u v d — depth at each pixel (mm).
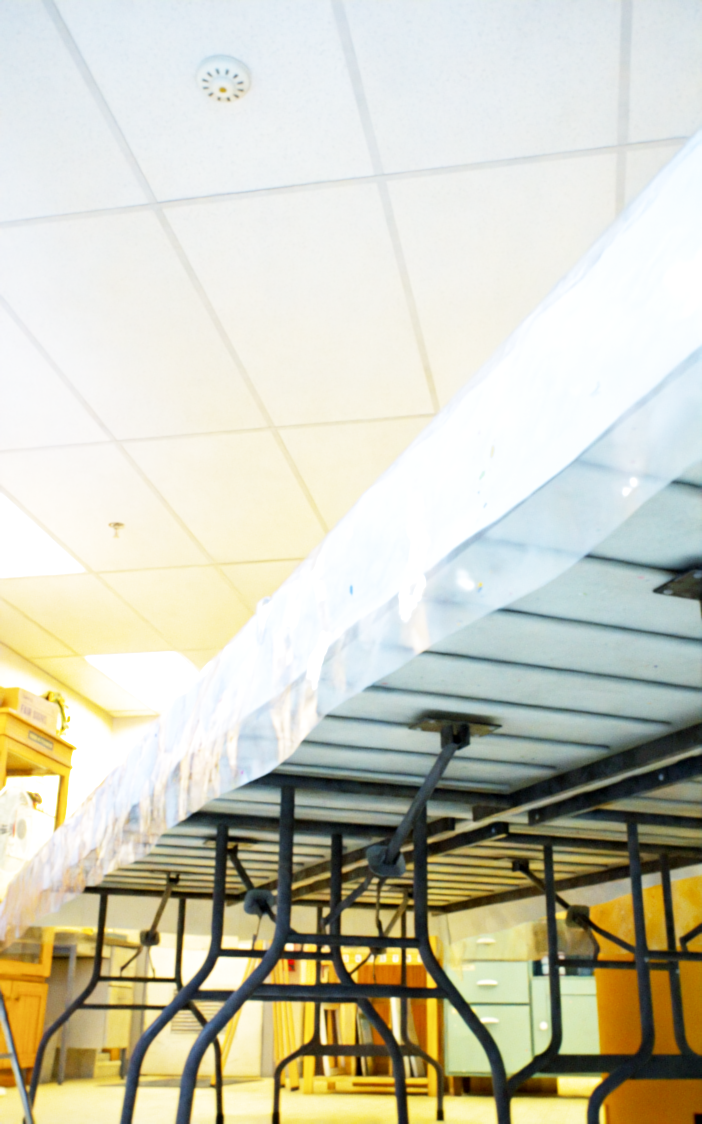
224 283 3334
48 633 6304
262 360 3715
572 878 3261
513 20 2458
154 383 3856
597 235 3118
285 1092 5364
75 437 4213
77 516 4858
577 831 2527
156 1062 7081
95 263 3254
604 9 2430
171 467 4436
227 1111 4073
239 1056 7002
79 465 4421
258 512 4813
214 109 2706
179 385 3866
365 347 3637
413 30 2486
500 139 2787
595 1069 2386
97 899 3743
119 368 3770
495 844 2781
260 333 3571
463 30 2484
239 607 5895
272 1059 6946
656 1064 2085
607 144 2799
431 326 3528
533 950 3594
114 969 6453
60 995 6429
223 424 4112
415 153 2834
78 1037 6323
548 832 2607
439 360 3706
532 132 2764
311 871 3076
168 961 7298
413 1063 5243
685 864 2799
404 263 3237
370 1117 3861
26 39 2519
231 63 2558
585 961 2456
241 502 4723
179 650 6562
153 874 3248
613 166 2870
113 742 7931
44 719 6186
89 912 3725
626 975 3368
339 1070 5465
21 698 5978
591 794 2086
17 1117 3700
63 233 3133
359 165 2878
